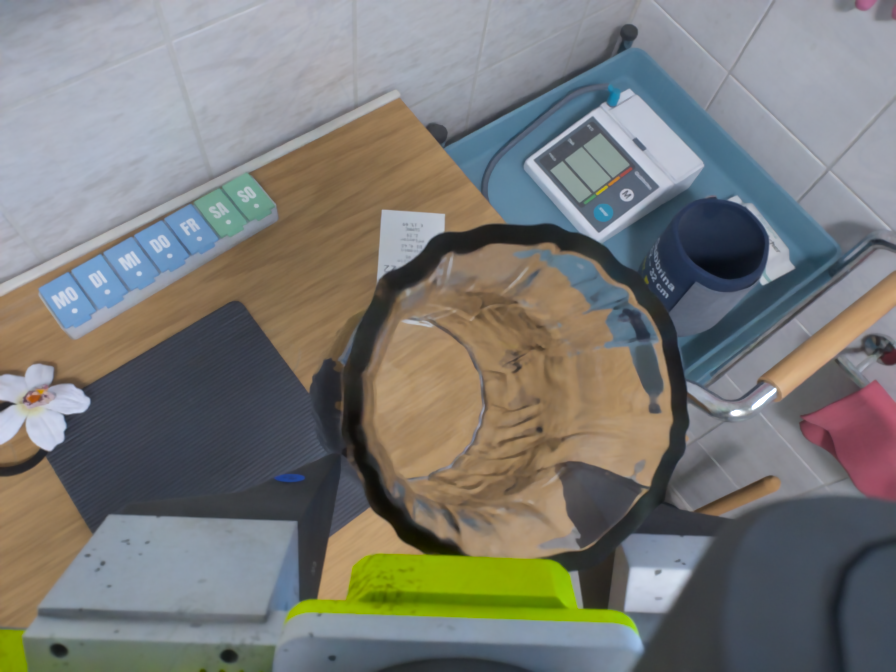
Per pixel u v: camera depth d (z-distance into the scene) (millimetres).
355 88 692
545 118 844
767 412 1103
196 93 574
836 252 798
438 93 786
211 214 619
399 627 108
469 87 814
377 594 113
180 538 143
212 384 583
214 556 138
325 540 189
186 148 615
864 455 875
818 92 761
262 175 668
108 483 544
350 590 117
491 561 120
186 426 567
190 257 605
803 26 736
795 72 770
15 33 446
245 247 637
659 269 716
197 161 636
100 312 580
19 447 551
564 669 107
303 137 684
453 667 104
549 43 846
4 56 453
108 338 592
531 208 831
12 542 525
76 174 564
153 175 616
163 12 499
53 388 554
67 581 130
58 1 447
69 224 601
